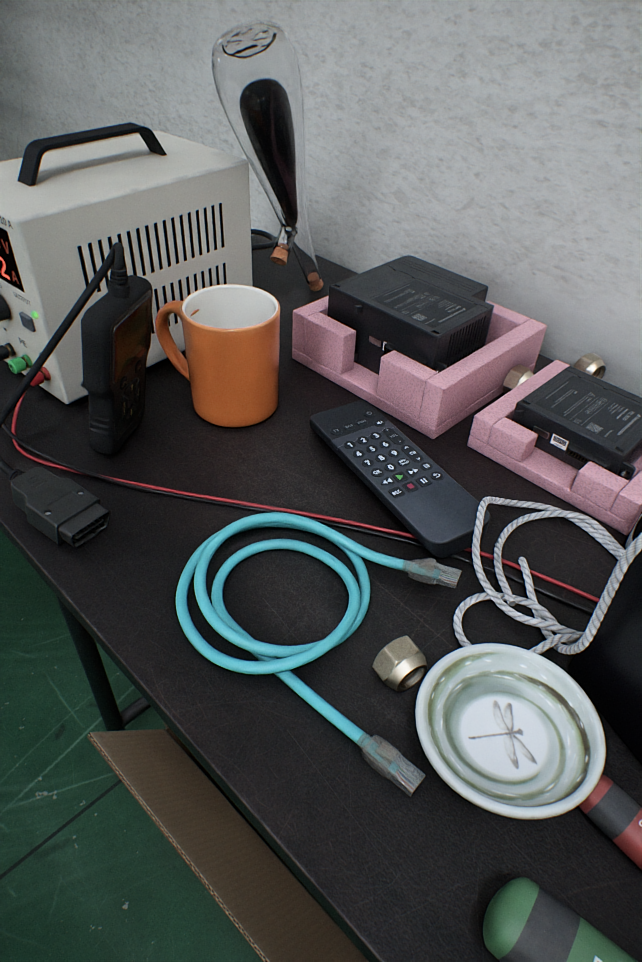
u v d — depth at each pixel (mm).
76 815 1010
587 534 470
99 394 455
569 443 498
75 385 543
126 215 505
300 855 302
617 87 524
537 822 318
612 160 552
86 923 905
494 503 474
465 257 699
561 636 378
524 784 321
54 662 1211
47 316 494
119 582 418
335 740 345
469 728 344
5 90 1274
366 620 404
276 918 658
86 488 483
